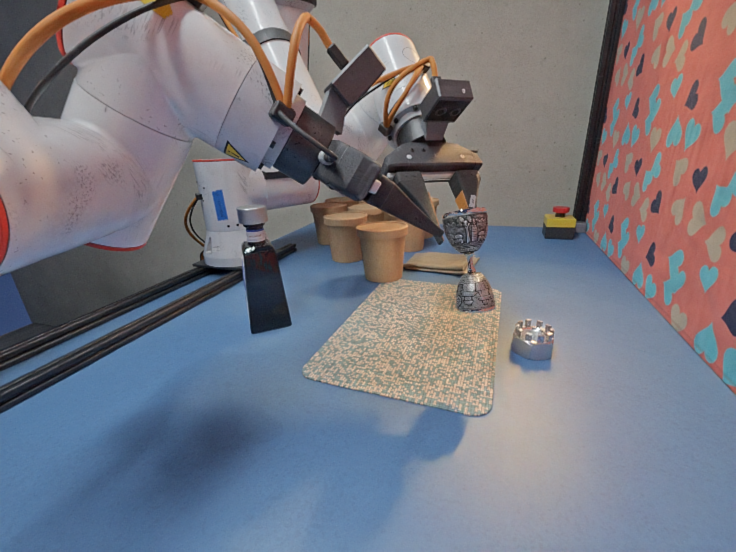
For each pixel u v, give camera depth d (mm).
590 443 310
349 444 319
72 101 234
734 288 376
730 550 227
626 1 812
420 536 242
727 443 304
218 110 243
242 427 344
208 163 676
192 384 410
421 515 256
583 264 743
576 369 409
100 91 227
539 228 1053
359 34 1084
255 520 257
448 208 1187
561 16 925
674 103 543
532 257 799
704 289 427
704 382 379
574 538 237
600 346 452
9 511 271
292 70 237
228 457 311
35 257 181
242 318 566
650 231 586
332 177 267
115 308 582
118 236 274
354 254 808
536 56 970
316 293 651
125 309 599
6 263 162
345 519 255
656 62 621
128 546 243
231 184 697
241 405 373
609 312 537
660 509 253
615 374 398
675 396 361
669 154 544
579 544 233
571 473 283
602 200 859
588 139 928
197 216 1522
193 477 293
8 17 1458
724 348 383
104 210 216
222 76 236
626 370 404
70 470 304
